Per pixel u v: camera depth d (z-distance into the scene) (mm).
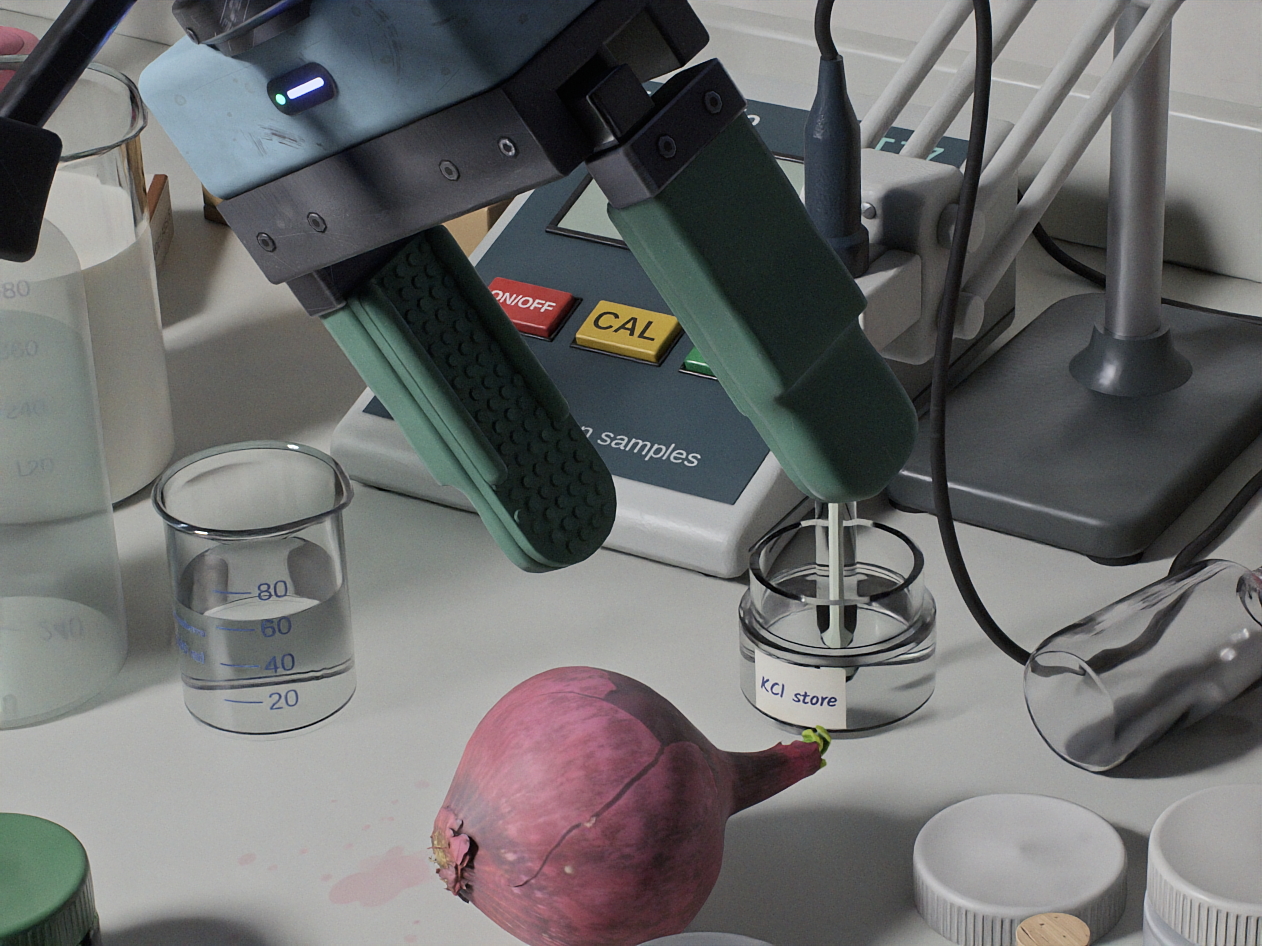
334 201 644
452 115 608
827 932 874
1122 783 929
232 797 939
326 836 921
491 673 991
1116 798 923
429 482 1067
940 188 919
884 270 909
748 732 958
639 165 602
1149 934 829
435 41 597
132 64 1426
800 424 623
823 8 876
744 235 616
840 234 900
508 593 1031
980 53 862
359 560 1052
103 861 914
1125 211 1072
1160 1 1003
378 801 935
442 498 1068
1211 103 1191
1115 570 1030
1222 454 1065
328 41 614
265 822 928
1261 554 1035
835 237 900
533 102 599
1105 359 1095
